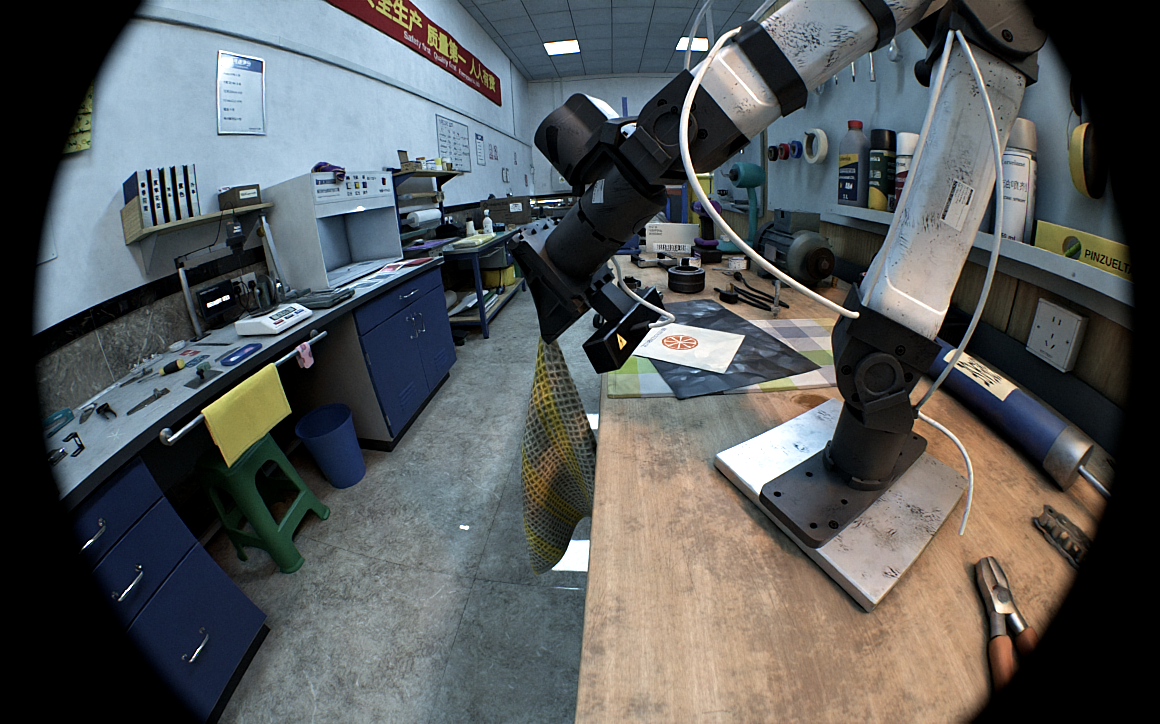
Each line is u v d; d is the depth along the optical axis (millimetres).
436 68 3151
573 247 309
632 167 272
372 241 2055
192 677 298
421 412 1954
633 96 7272
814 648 144
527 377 2302
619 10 4053
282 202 1294
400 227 2673
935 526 181
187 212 847
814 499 232
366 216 1995
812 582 188
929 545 180
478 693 640
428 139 3194
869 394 202
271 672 535
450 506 1307
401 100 2620
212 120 973
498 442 1697
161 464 742
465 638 797
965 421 295
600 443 365
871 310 189
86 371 495
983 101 99
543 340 416
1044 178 238
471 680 675
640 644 171
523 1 3635
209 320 1108
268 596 781
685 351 546
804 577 194
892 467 223
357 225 2020
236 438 652
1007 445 236
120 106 484
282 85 1349
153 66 563
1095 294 176
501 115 5524
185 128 839
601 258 317
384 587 930
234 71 1000
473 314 3007
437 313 2071
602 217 283
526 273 359
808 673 130
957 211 147
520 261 354
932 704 76
